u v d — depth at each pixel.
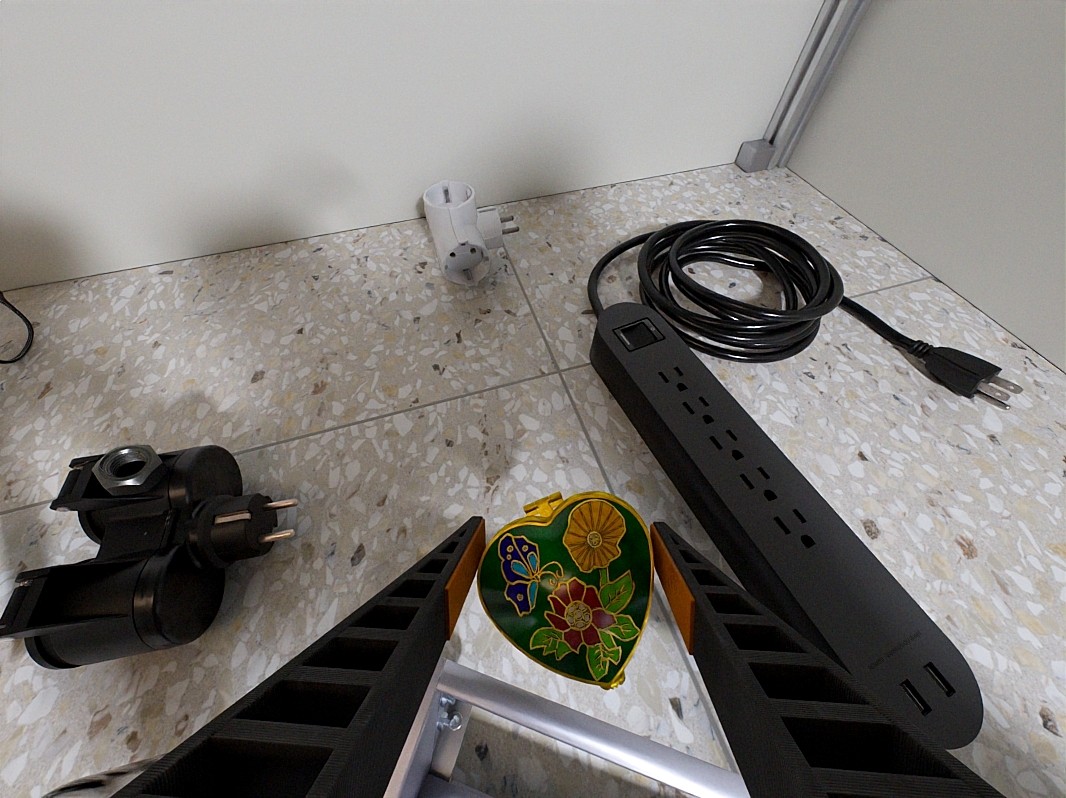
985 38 0.314
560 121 0.408
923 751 0.056
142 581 0.186
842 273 0.389
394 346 0.338
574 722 0.141
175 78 0.300
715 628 0.082
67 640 0.178
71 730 0.197
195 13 0.278
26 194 0.328
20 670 0.211
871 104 0.400
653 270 0.382
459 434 0.290
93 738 0.195
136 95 0.301
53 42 0.269
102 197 0.345
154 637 0.185
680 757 0.136
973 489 0.264
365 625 0.088
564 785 0.185
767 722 0.060
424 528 0.252
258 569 0.239
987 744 0.192
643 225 0.436
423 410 0.302
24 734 0.196
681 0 0.356
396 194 0.418
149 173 0.341
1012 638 0.217
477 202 0.452
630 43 0.371
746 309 0.300
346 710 0.069
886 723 0.060
